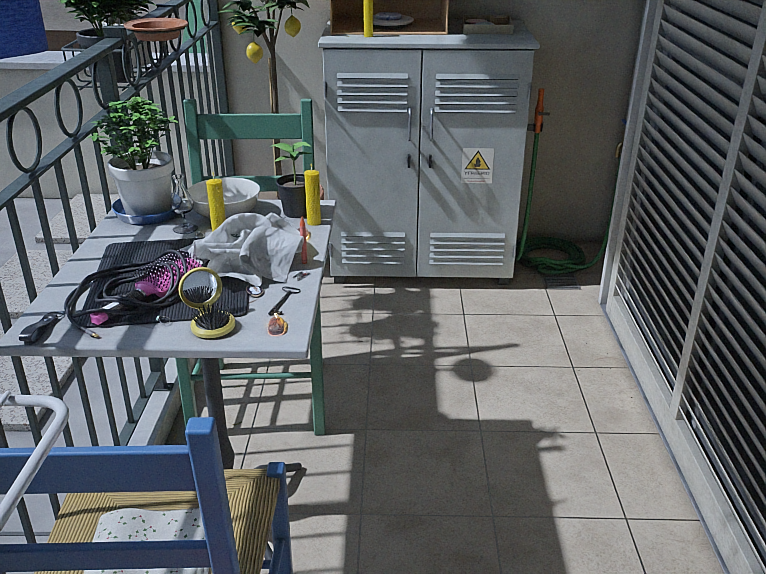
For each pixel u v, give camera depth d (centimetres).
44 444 71.7
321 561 179.7
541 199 325.8
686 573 177.6
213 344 128.9
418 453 212.7
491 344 261.6
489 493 199.4
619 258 264.4
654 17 236.9
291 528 188.5
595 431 221.7
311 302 141.4
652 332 243.0
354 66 255.3
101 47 177.9
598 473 206.3
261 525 130.6
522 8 289.2
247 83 303.9
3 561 100.8
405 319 275.8
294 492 199.3
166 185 171.8
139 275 142.4
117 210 175.7
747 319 170.8
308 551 182.3
